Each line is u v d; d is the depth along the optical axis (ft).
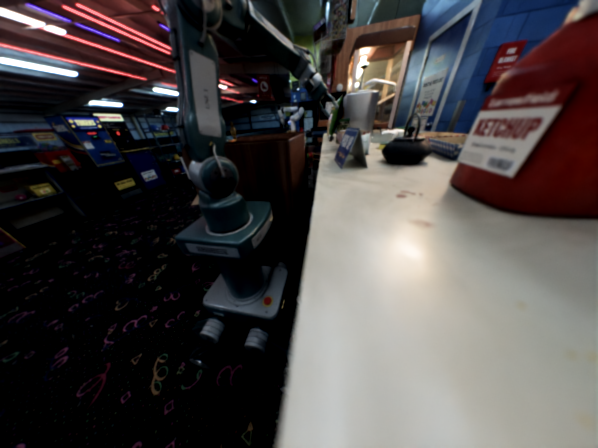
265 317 2.040
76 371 2.858
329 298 0.415
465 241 0.558
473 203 0.779
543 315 0.346
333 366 0.299
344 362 0.303
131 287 4.382
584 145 0.512
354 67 3.981
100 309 3.878
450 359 0.296
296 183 2.762
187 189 11.747
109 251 5.882
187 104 1.164
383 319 0.362
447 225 0.644
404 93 9.615
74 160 8.307
